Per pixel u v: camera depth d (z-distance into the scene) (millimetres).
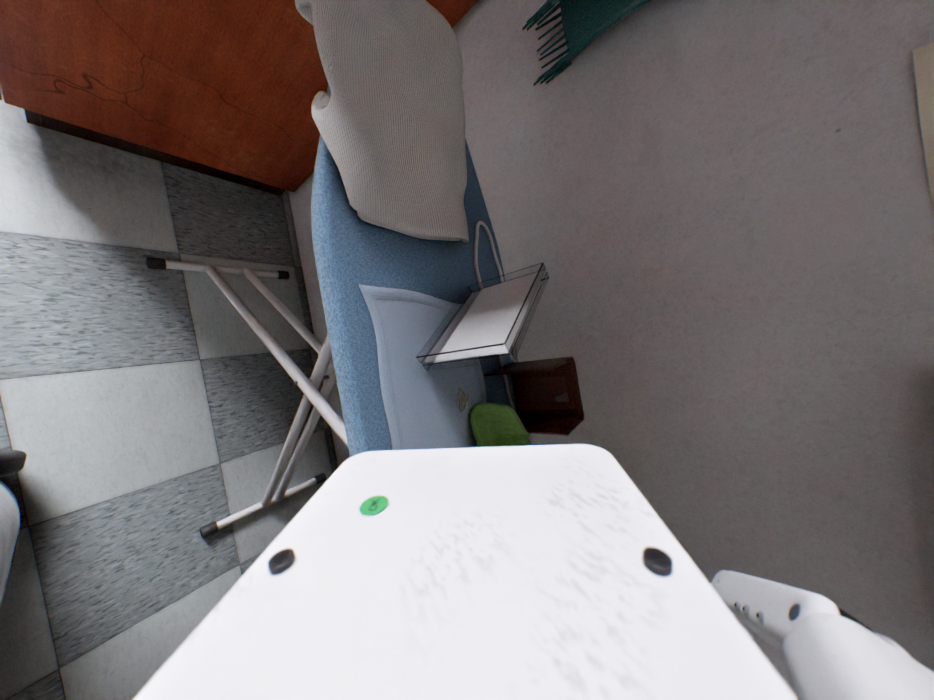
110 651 649
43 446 610
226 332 870
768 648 415
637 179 436
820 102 329
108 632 649
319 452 1044
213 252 866
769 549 401
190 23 493
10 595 566
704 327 412
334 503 69
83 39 493
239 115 675
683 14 385
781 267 361
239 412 874
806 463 370
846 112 319
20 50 495
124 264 725
